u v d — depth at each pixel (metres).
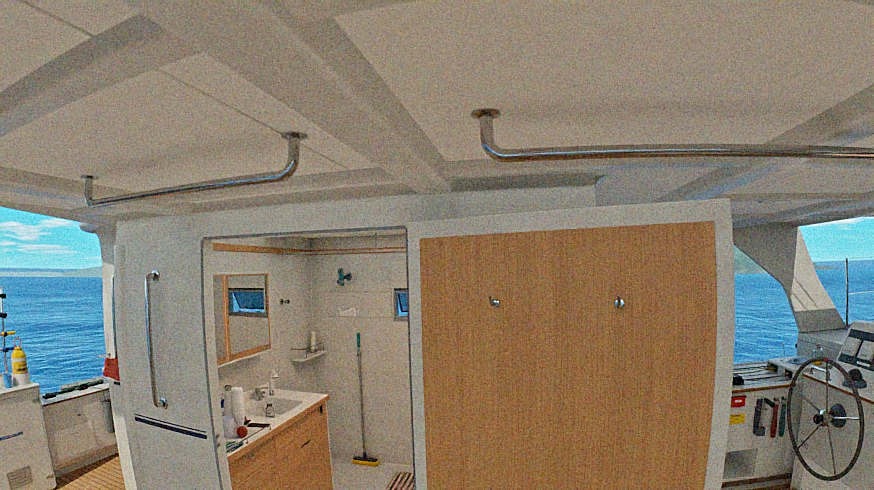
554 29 0.448
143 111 0.600
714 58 0.479
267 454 2.041
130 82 0.492
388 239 3.463
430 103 0.686
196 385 1.561
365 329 3.474
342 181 1.176
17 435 1.994
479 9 0.411
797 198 1.509
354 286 3.509
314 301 3.582
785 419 2.229
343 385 3.497
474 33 0.463
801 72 0.474
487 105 0.699
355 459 3.372
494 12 0.417
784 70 0.478
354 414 3.467
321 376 3.543
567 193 1.292
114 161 0.858
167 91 0.542
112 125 0.636
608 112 0.719
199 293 1.569
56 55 0.377
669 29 0.424
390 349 3.422
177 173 1.041
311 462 2.496
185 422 1.572
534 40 0.476
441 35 0.466
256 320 2.564
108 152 0.784
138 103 0.566
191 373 1.568
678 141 0.876
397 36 0.465
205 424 1.547
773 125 0.712
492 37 0.472
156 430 1.612
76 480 2.415
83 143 0.702
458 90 0.634
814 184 1.290
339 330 3.522
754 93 0.573
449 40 0.479
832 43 0.381
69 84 0.414
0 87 0.406
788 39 0.397
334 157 1.006
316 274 3.588
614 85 0.599
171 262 1.610
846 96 0.521
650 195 1.648
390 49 0.496
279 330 3.052
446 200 1.371
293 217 1.486
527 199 1.317
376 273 3.473
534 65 0.545
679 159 0.977
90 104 0.534
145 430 1.628
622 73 0.555
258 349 2.565
